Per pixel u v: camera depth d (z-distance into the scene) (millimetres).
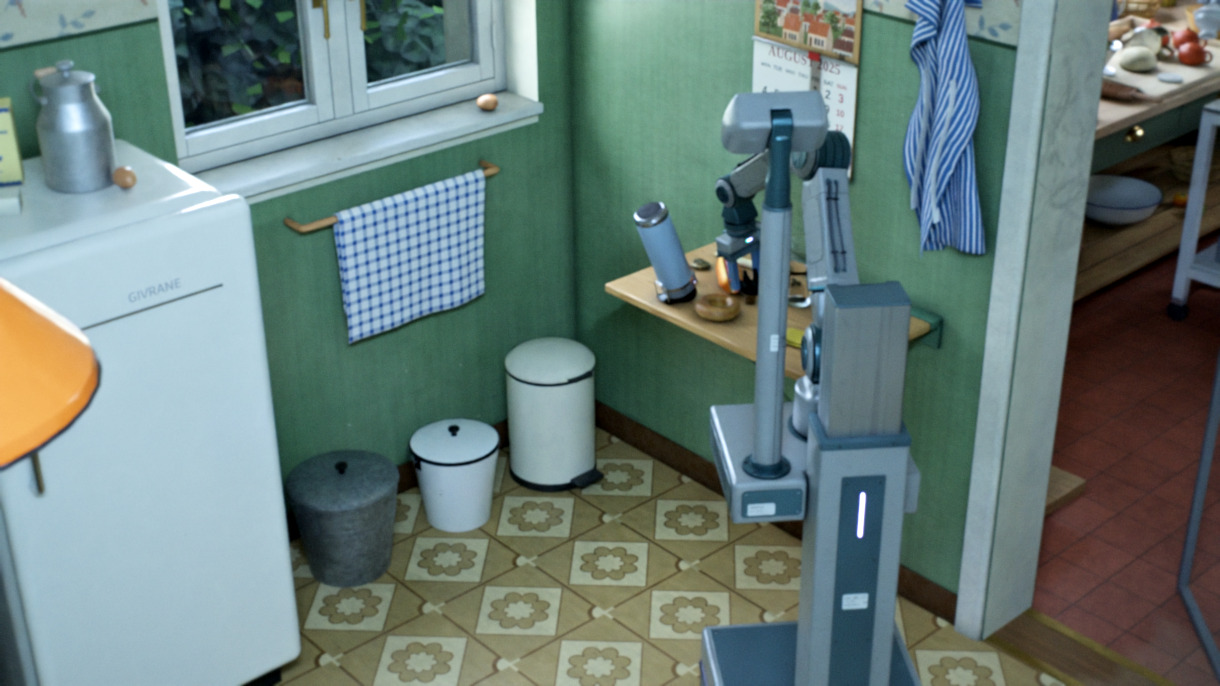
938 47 3246
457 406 4449
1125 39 5526
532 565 4090
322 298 4005
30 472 2946
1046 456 3714
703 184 4058
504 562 4103
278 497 3368
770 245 2688
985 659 3736
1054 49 3162
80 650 3151
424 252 4070
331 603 3947
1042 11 3130
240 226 3082
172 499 3183
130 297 2969
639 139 4195
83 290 2898
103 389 2994
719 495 4389
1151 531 4218
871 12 3475
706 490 4412
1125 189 5849
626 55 4132
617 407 4634
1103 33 3269
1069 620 3870
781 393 2822
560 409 4295
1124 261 5398
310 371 4055
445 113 4182
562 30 4258
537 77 4252
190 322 3076
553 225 4473
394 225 3974
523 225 4394
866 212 3665
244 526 3330
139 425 3074
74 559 3073
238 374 3193
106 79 3419
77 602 3110
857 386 2720
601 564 4093
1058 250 3436
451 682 3669
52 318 1307
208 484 3231
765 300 2737
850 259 2958
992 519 3645
